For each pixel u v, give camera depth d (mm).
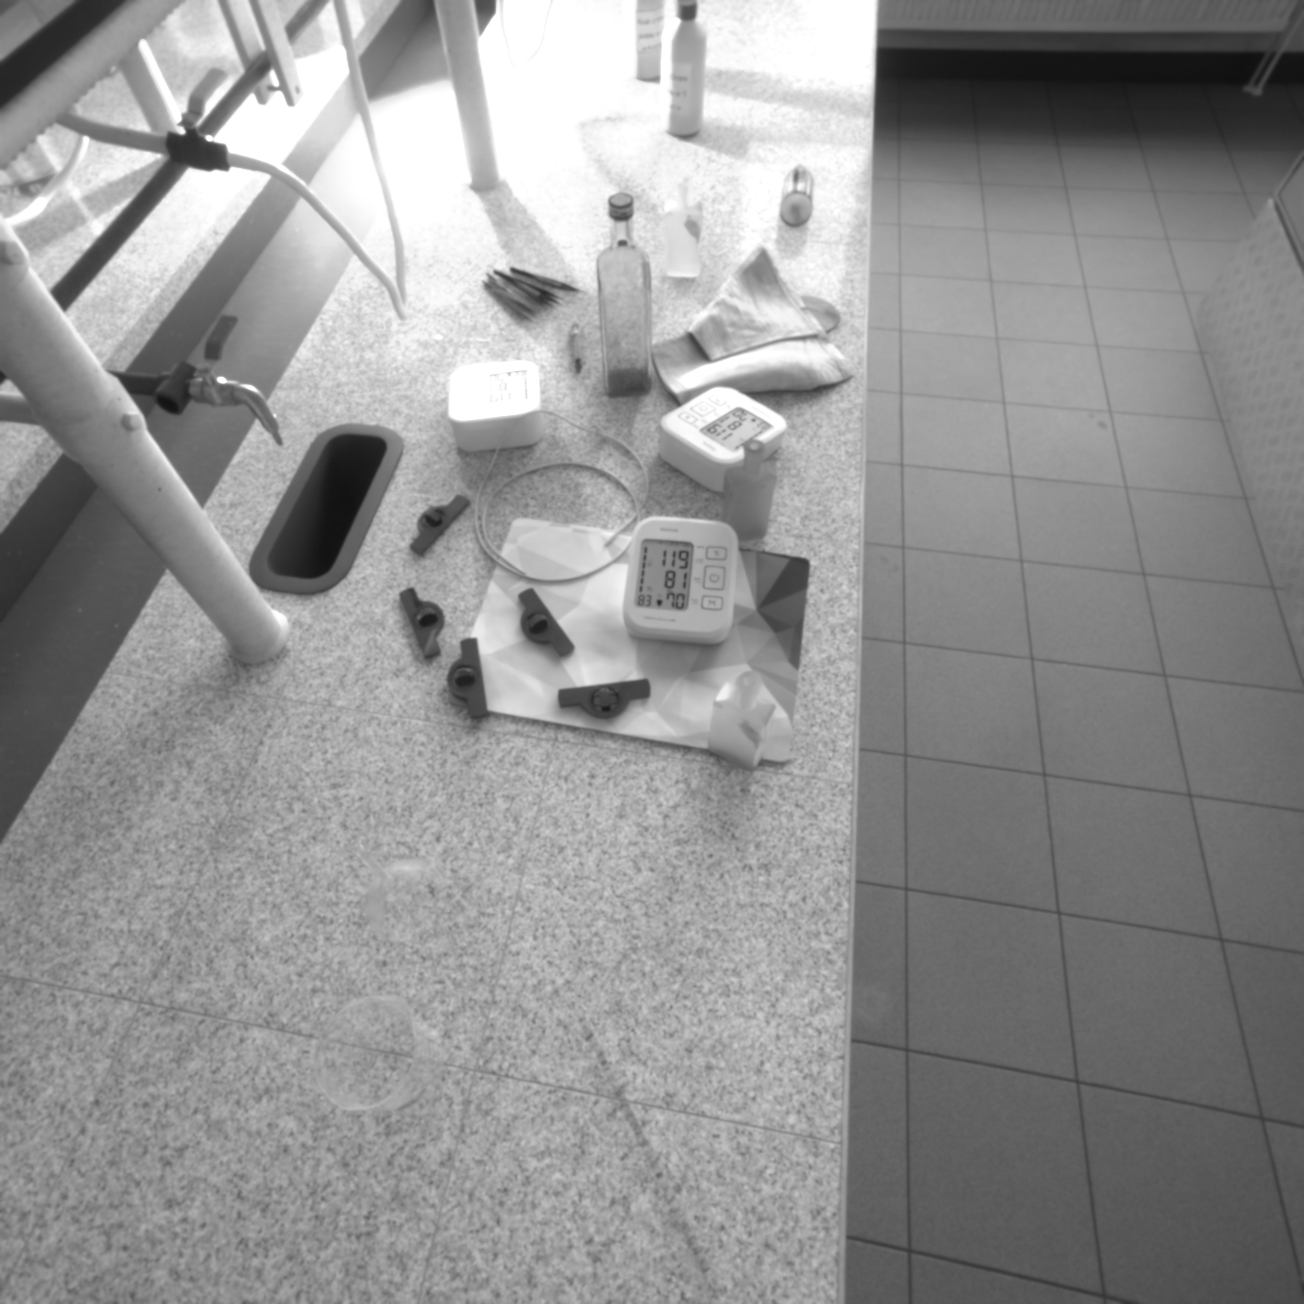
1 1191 594
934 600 1930
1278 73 3130
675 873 703
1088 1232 1271
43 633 990
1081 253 2648
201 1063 634
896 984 1474
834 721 777
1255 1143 1327
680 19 1260
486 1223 572
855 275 1156
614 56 1551
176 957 679
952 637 1872
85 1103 622
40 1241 577
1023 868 1580
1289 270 2068
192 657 842
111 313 1166
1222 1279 1237
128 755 783
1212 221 2709
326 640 847
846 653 817
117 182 1358
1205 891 1544
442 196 1306
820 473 951
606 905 690
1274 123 3010
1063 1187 1302
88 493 1107
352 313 1148
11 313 506
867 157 1325
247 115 1470
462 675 795
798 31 1579
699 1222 568
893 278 2614
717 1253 558
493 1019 645
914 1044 1420
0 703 938
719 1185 580
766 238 1213
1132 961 1481
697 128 1379
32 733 915
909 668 1832
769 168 1318
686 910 686
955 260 2654
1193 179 2845
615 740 774
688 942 672
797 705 787
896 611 1917
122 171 1376
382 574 892
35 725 920
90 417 572
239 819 743
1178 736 1718
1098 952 1491
